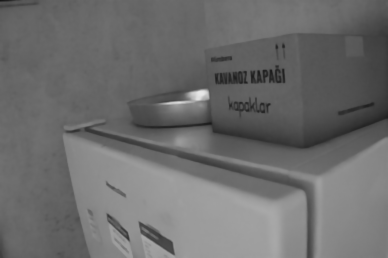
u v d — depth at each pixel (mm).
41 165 974
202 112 629
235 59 466
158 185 405
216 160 405
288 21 1003
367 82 460
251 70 442
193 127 621
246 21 1147
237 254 303
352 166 328
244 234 288
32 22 911
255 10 1101
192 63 1304
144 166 429
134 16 1127
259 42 417
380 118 494
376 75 475
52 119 986
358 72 443
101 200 624
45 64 954
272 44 398
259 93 438
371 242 394
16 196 928
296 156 361
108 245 665
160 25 1197
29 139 944
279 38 386
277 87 407
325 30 905
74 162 742
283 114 408
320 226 299
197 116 632
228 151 418
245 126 478
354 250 360
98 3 1039
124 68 1126
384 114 501
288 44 376
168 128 640
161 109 644
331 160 331
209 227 332
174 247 408
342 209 324
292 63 378
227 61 483
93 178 636
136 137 586
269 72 413
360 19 808
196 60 1315
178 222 384
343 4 837
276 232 260
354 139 403
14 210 925
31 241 963
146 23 1160
